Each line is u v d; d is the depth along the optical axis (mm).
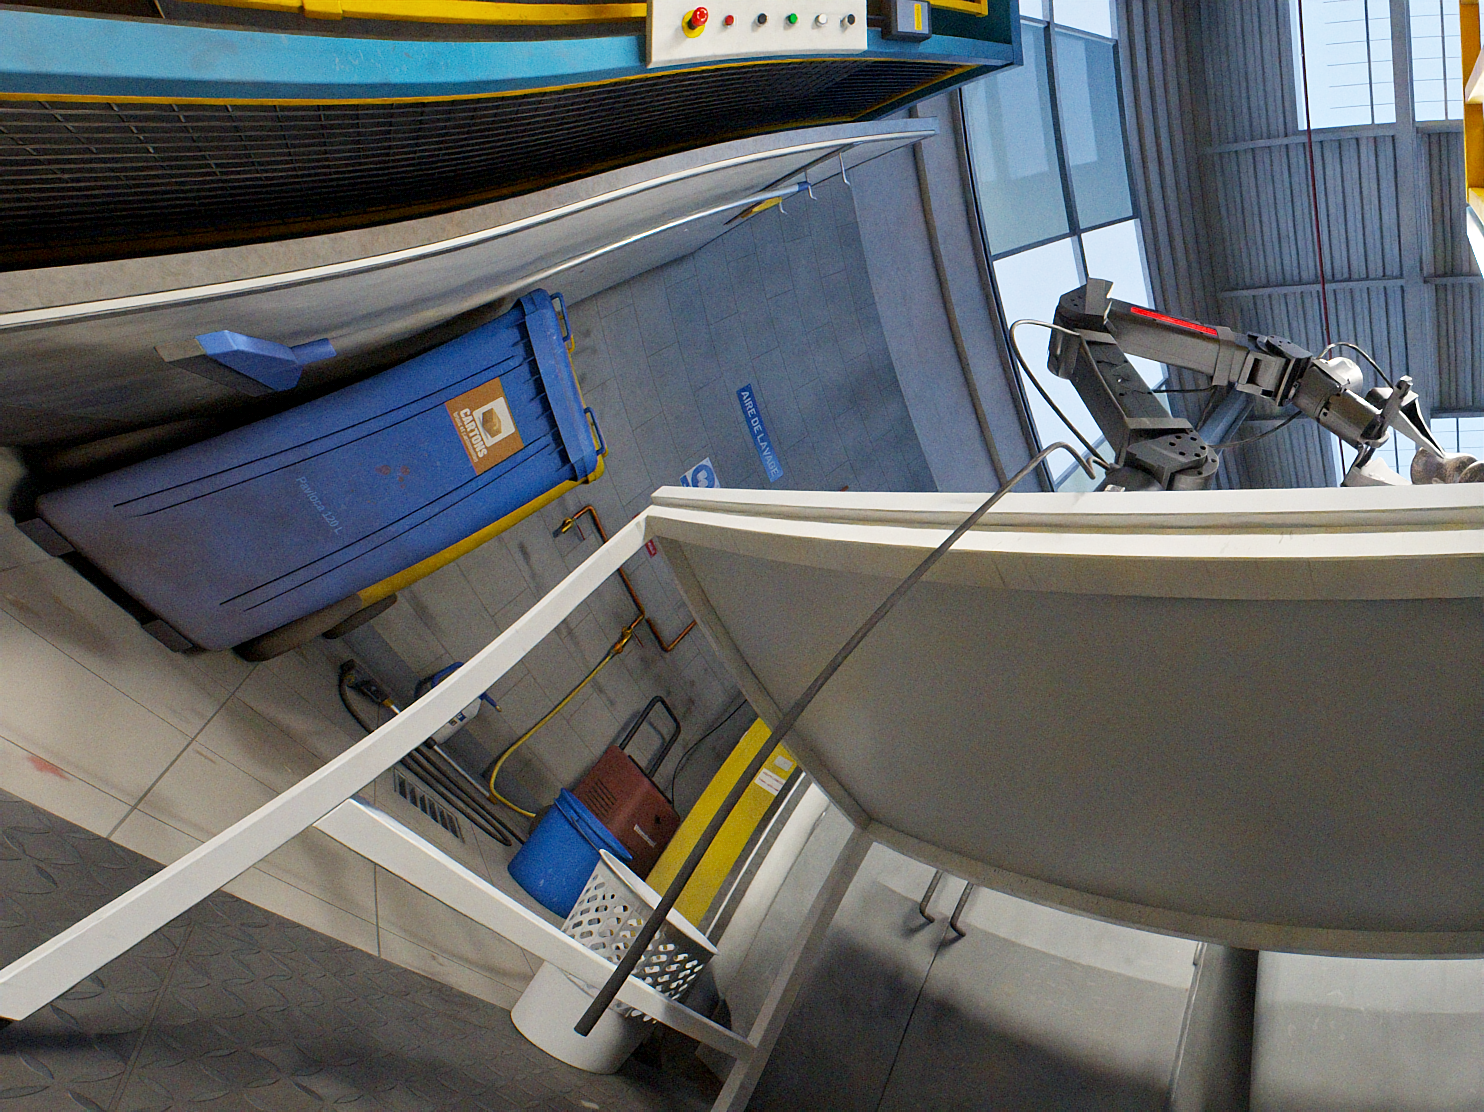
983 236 3731
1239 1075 723
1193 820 528
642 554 1129
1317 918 635
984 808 574
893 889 696
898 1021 460
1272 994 675
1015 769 516
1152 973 686
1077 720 462
